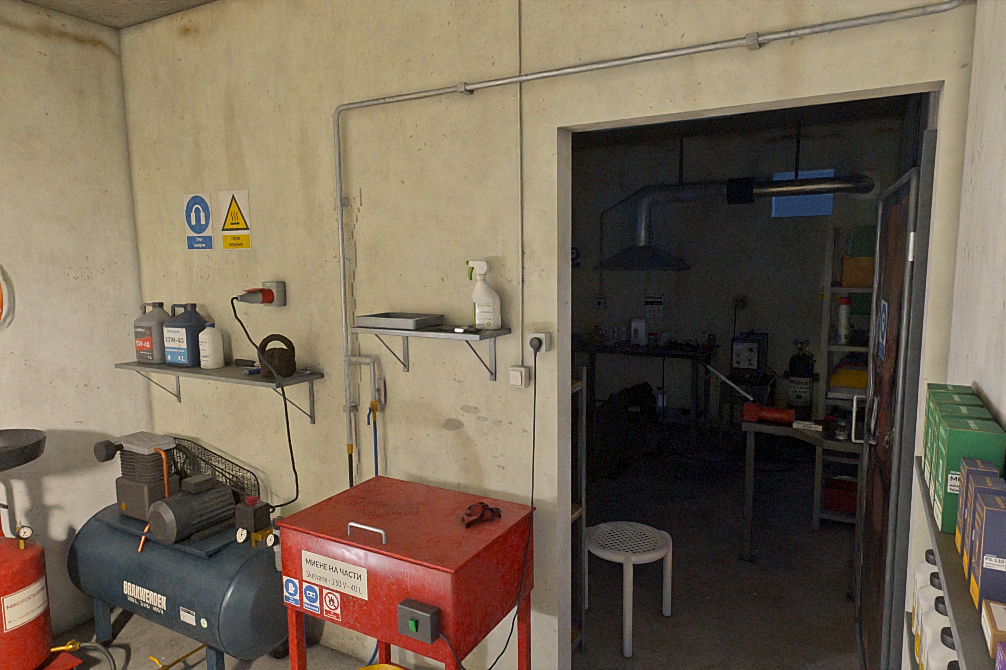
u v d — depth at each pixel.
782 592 3.379
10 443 2.720
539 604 2.365
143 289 3.335
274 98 2.730
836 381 4.201
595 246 6.846
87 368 3.137
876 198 5.551
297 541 2.080
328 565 2.021
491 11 2.191
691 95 1.904
